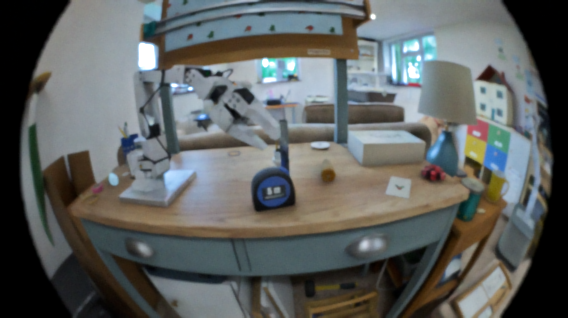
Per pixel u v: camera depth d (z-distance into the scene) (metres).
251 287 0.673
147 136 0.353
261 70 4.360
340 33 0.474
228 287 0.550
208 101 1.838
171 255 0.351
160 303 0.731
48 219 0.273
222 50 0.566
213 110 0.295
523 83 0.590
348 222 0.314
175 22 0.430
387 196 0.360
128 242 0.326
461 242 0.410
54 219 0.329
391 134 0.563
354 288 0.882
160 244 0.341
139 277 0.662
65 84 0.419
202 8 0.415
